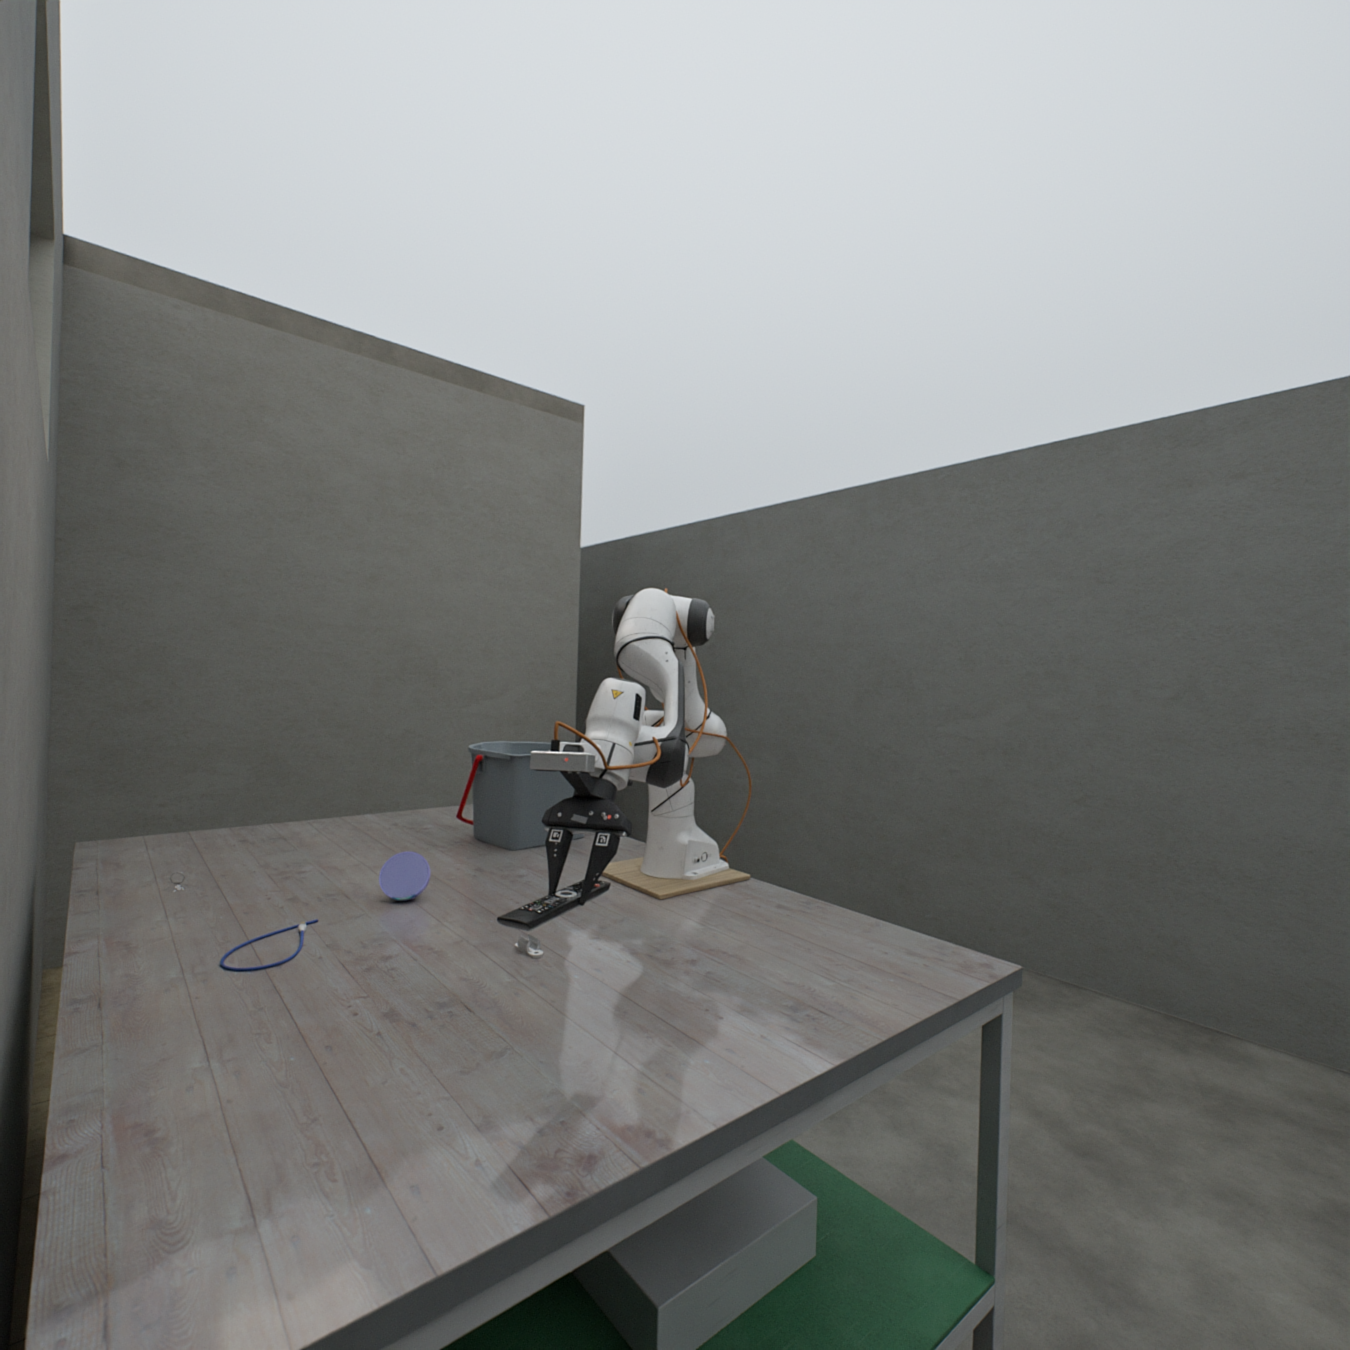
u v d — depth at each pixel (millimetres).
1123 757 2817
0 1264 987
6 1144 1038
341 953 1182
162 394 3004
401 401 3659
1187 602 2667
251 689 3240
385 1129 732
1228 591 2573
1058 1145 1894
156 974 1082
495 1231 602
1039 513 3083
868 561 3740
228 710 3183
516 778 1885
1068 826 2966
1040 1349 1307
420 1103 778
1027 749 3100
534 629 4193
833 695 3892
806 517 4063
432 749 3802
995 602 3221
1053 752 3018
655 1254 1089
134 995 1011
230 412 3166
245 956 1159
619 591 5434
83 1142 699
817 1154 1830
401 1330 539
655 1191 697
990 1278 1184
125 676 2940
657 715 1683
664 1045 916
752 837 4327
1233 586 2563
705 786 4655
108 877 1563
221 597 3157
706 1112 776
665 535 5026
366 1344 522
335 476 3458
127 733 2948
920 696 3495
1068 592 2986
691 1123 756
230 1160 680
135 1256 566
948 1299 1141
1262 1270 1501
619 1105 785
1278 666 2462
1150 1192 1726
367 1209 623
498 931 1304
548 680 4262
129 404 2932
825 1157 1819
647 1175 690
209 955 1158
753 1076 850
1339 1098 2155
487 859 1806
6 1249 1106
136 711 2966
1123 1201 1693
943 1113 2021
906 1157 1828
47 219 1793
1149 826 2745
